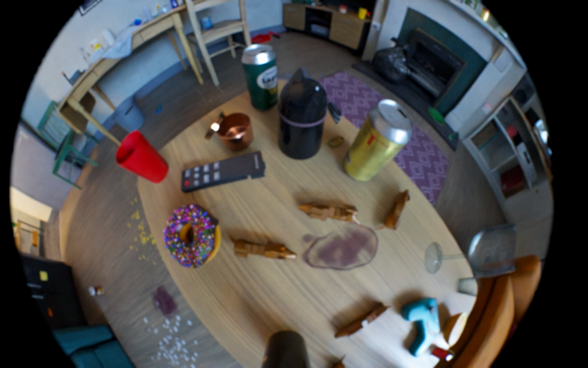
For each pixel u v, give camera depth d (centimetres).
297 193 27.6
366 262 22.9
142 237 66.7
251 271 23.1
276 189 27.9
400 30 70.1
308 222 25.7
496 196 65.5
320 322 19.6
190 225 23.4
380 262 22.6
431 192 70.7
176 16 49.9
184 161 30.8
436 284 19.4
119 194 76.8
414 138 85.5
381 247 23.6
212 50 137.8
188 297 21.1
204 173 27.4
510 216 46.6
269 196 27.5
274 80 27.8
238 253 22.2
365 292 21.0
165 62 111.7
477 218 61.9
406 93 101.6
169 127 94.8
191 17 51.6
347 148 30.8
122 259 61.0
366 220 25.4
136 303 51.9
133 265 60.4
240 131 32.8
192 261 19.7
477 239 56.4
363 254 23.4
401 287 20.5
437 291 18.8
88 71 29.4
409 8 45.3
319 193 27.5
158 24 46.9
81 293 43.4
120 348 32.0
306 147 25.6
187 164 30.5
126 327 43.5
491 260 45.5
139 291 55.0
